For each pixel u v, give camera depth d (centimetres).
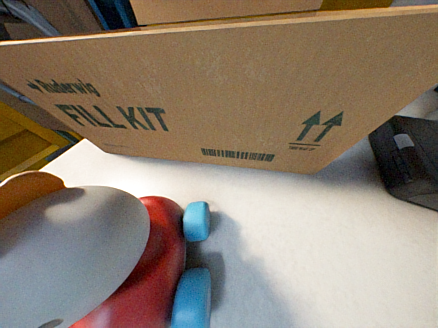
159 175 13.4
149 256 6.2
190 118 8.9
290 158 10.7
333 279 7.5
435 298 6.8
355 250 8.3
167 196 11.7
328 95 6.1
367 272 7.6
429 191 8.6
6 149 81.5
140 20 18.8
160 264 6.0
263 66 5.6
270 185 11.9
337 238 8.8
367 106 6.2
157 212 7.4
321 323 6.5
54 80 8.1
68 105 9.9
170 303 5.6
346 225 9.3
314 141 8.6
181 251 7.3
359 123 7.0
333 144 8.6
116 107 9.1
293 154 10.2
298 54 5.0
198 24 18.0
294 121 7.6
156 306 5.1
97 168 14.6
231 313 6.9
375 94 5.7
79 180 13.6
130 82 7.3
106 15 24.9
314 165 10.9
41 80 8.3
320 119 7.2
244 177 12.6
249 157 11.5
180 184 12.5
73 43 6.1
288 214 10.1
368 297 7.0
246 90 6.6
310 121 7.4
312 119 7.3
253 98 6.9
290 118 7.5
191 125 9.4
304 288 7.3
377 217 9.6
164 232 7.2
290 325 6.5
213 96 7.2
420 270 7.6
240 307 7.0
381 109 6.2
